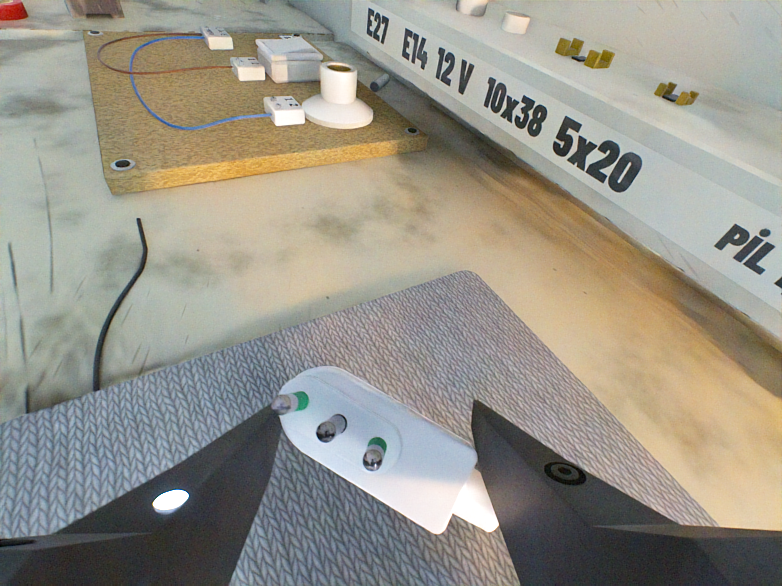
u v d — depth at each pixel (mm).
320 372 116
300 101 461
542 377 241
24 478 166
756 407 255
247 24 730
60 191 312
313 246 307
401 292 277
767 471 223
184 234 296
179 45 541
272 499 173
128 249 277
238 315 249
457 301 278
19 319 226
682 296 327
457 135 500
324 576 157
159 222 302
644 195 217
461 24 311
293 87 489
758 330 312
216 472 80
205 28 560
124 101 398
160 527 64
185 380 207
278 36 639
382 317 258
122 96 406
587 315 295
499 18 355
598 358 266
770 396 263
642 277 338
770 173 172
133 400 196
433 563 165
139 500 70
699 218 197
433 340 250
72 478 169
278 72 482
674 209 206
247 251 293
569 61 272
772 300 181
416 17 339
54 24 585
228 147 362
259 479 101
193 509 73
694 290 344
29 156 340
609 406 239
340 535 167
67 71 474
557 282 317
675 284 338
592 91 227
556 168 261
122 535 58
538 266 329
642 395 249
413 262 310
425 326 257
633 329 291
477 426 115
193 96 430
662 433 231
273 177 370
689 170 195
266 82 489
